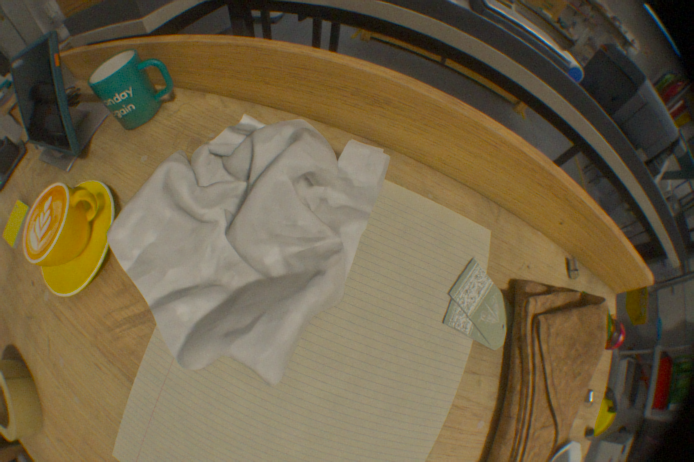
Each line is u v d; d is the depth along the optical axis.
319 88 0.219
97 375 0.157
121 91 0.201
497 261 0.215
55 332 0.164
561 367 0.139
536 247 0.223
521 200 0.211
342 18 0.327
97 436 0.130
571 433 0.127
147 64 0.202
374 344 0.186
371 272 0.207
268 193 0.150
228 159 0.202
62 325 0.169
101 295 0.186
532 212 0.214
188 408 0.158
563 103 0.216
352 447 0.152
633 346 0.762
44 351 0.153
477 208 0.237
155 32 0.294
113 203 0.203
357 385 0.173
